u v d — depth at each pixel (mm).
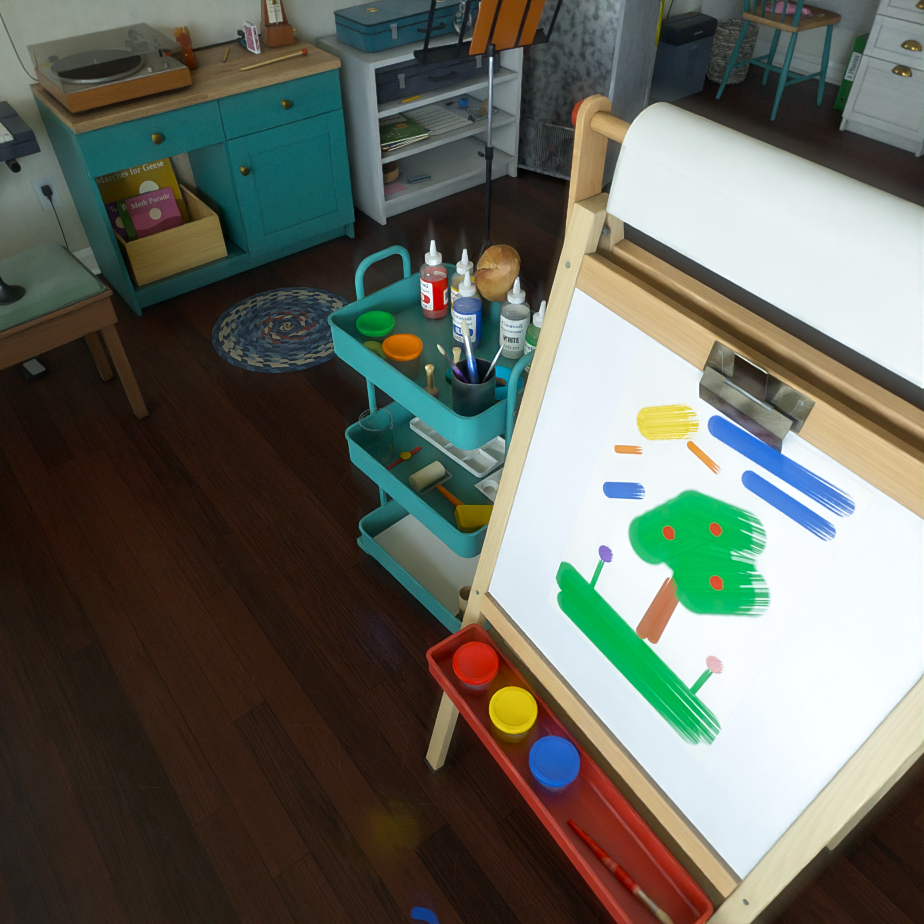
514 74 3338
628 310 890
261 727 1711
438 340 1538
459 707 1249
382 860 1512
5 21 2469
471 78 3294
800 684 827
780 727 863
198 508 2180
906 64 3638
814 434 740
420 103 3125
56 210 2881
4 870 1506
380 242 3245
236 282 3031
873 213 623
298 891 1474
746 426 799
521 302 1413
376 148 3112
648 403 903
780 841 899
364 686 1780
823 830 845
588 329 953
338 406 2490
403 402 1386
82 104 2368
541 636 1197
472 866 1502
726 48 4399
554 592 1141
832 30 4026
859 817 1304
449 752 1666
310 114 2821
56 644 1868
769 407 762
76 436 2400
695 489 878
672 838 1112
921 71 3601
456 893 1469
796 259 670
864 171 3684
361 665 1819
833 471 736
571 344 984
